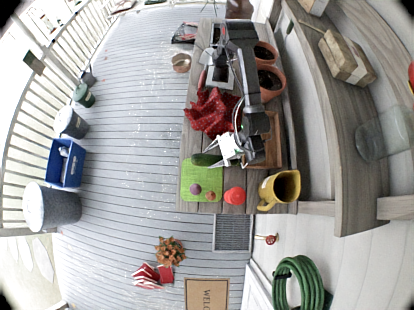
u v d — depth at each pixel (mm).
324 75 276
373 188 224
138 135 1641
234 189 504
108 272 1317
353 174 230
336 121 251
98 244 1384
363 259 272
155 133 1646
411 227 146
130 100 1737
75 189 1506
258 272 1084
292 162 642
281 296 551
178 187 661
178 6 2222
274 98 754
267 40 856
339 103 261
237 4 1230
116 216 1459
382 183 225
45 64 1035
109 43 2013
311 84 605
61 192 1227
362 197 221
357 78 250
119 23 2155
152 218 1466
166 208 1488
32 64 823
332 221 453
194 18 2101
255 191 659
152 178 1547
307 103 662
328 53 267
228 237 1422
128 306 1229
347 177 229
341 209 219
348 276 302
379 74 244
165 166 1573
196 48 826
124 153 1599
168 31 2020
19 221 840
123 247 1392
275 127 713
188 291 1303
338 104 260
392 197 178
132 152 1601
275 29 939
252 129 409
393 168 230
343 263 342
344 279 313
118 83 1799
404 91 154
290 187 565
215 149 695
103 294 1242
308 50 305
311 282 382
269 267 940
